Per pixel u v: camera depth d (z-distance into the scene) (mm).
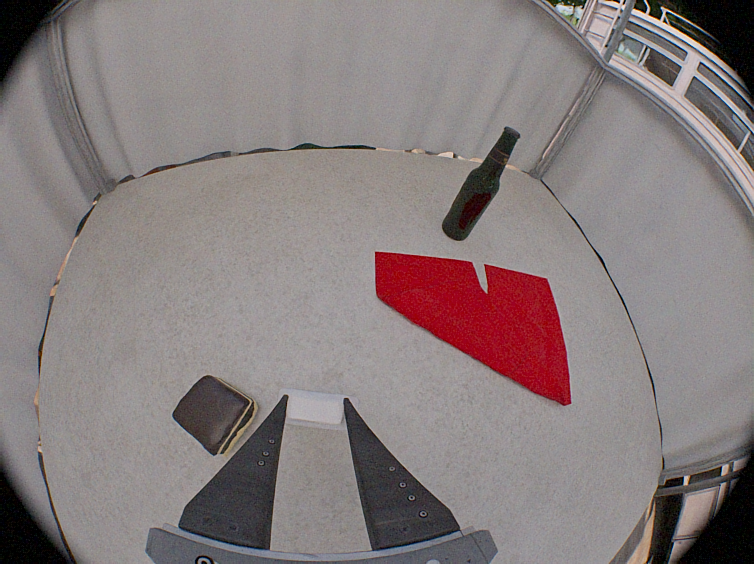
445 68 416
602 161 482
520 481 214
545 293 413
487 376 303
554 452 239
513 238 489
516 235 499
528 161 718
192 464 168
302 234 382
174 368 227
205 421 167
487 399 284
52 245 185
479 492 206
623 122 349
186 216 359
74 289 215
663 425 240
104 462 107
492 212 526
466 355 317
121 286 257
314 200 431
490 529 170
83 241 268
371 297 342
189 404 173
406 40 341
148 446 157
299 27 277
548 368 319
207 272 311
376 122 527
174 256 311
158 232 328
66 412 107
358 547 152
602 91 369
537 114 546
